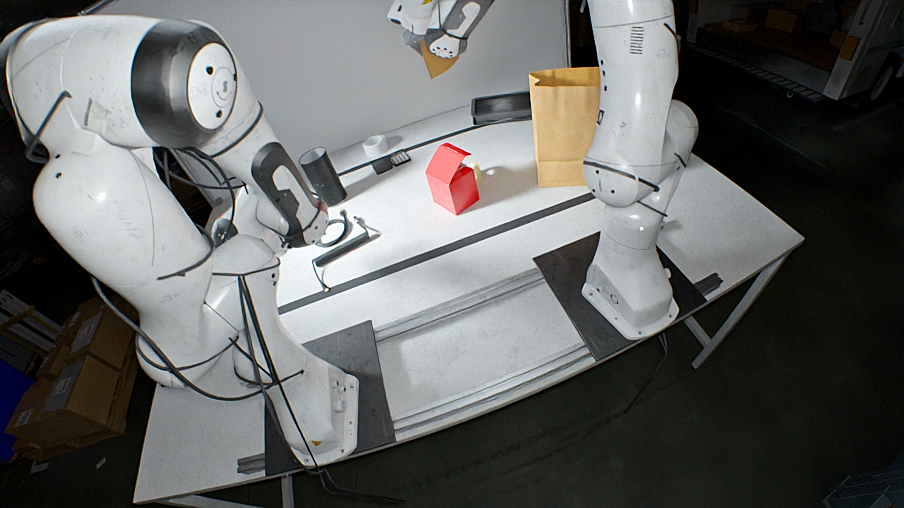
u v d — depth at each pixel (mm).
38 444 1407
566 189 1008
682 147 441
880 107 2373
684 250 769
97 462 1450
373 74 1325
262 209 543
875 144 2015
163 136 200
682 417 1207
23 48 146
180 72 179
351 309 853
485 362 690
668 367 1370
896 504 569
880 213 1566
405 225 1036
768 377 1196
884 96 2298
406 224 1038
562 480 1165
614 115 413
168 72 173
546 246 871
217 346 393
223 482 578
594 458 1195
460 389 660
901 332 1088
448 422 617
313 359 592
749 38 2674
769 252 701
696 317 1493
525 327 727
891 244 1402
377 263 948
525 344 700
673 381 1321
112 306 247
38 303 2985
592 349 623
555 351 675
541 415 1368
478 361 695
